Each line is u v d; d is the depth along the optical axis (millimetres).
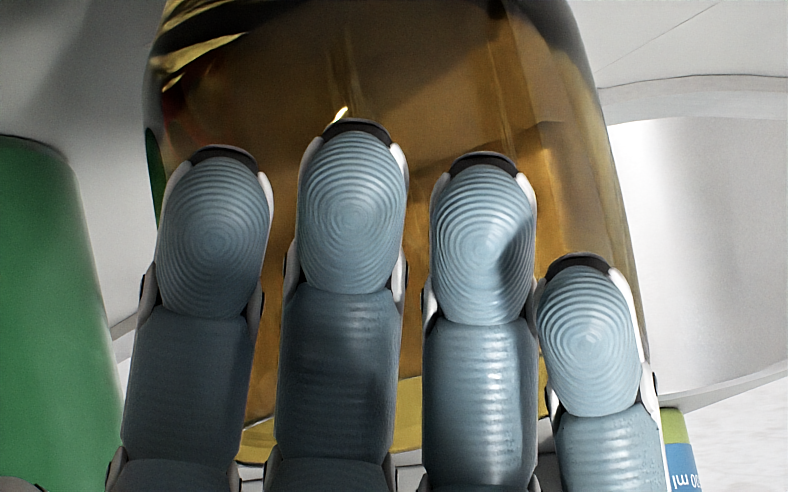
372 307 279
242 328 276
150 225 524
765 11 463
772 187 918
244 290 273
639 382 264
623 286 256
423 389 282
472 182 261
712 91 499
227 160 265
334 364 279
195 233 263
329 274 275
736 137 930
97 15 385
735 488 1193
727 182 937
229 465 280
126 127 449
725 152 936
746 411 1217
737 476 1197
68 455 418
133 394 277
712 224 943
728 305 941
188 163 266
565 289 253
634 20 450
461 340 274
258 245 268
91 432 426
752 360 936
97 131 447
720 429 1199
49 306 428
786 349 922
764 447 1218
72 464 418
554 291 254
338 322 278
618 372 259
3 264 423
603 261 258
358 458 282
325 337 279
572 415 266
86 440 424
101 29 392
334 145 267
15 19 379
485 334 273
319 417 280
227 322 275
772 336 927
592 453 265
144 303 276
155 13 390
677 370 944
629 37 461
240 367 277
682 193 949
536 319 256
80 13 382
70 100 425
